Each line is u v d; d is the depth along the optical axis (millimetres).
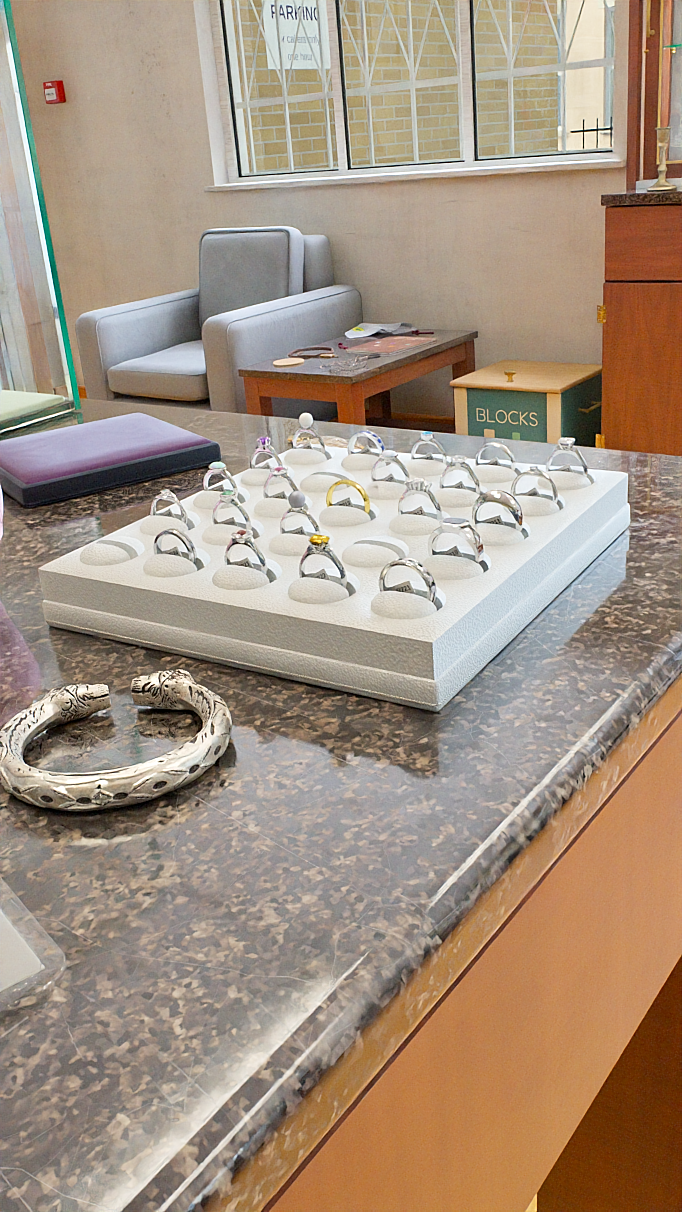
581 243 3551
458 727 348
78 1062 231
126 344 3979
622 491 492
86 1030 240
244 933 265
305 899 275
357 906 271
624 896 386
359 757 337
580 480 477
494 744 337
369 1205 266
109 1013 244
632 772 370
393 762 332
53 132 4784
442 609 369
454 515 457
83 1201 200
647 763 381
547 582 425
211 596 397
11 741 343
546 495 458
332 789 321
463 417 3588
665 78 3185
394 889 276
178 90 4294
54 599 445
